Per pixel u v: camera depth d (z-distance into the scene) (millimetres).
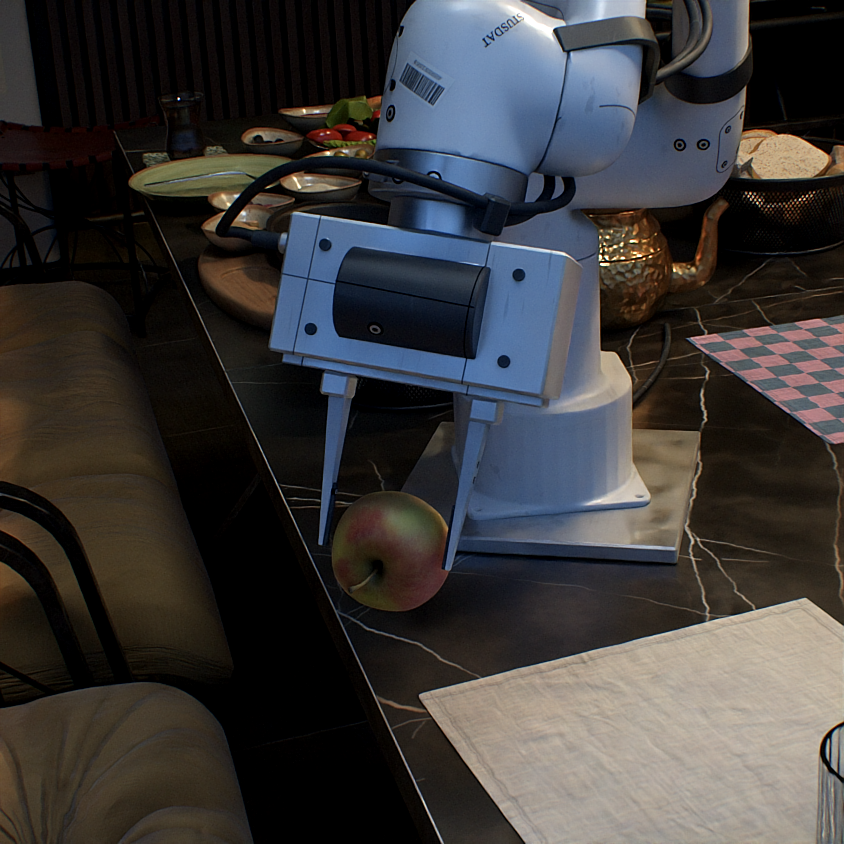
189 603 1706
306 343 789
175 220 2010
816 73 3337
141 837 1278
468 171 764
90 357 2289
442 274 759
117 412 2107
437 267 762
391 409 1362
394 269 763
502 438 1121
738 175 1691
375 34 4588
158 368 3739
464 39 762
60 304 2553
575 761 869
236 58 4502
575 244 1089
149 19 4391
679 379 1399
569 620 1015
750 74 1025
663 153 1044
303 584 2693
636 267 1495
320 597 1094
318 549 1127
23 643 1670
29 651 1673
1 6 4181
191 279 1764
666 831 807
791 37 6861
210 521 2944
